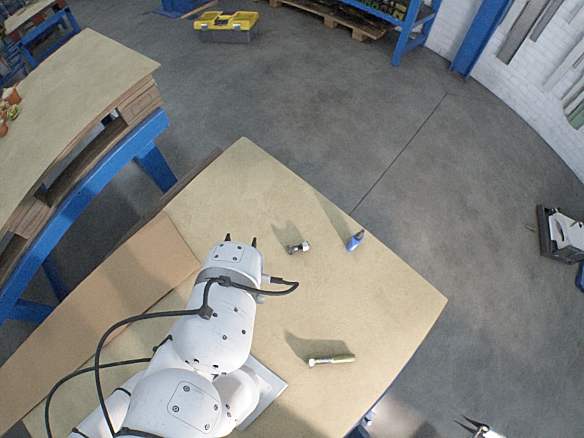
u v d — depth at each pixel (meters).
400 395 1.163
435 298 0.679
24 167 0.564
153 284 0.657
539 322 1.276
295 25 2.159
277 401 0.582
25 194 0.531
